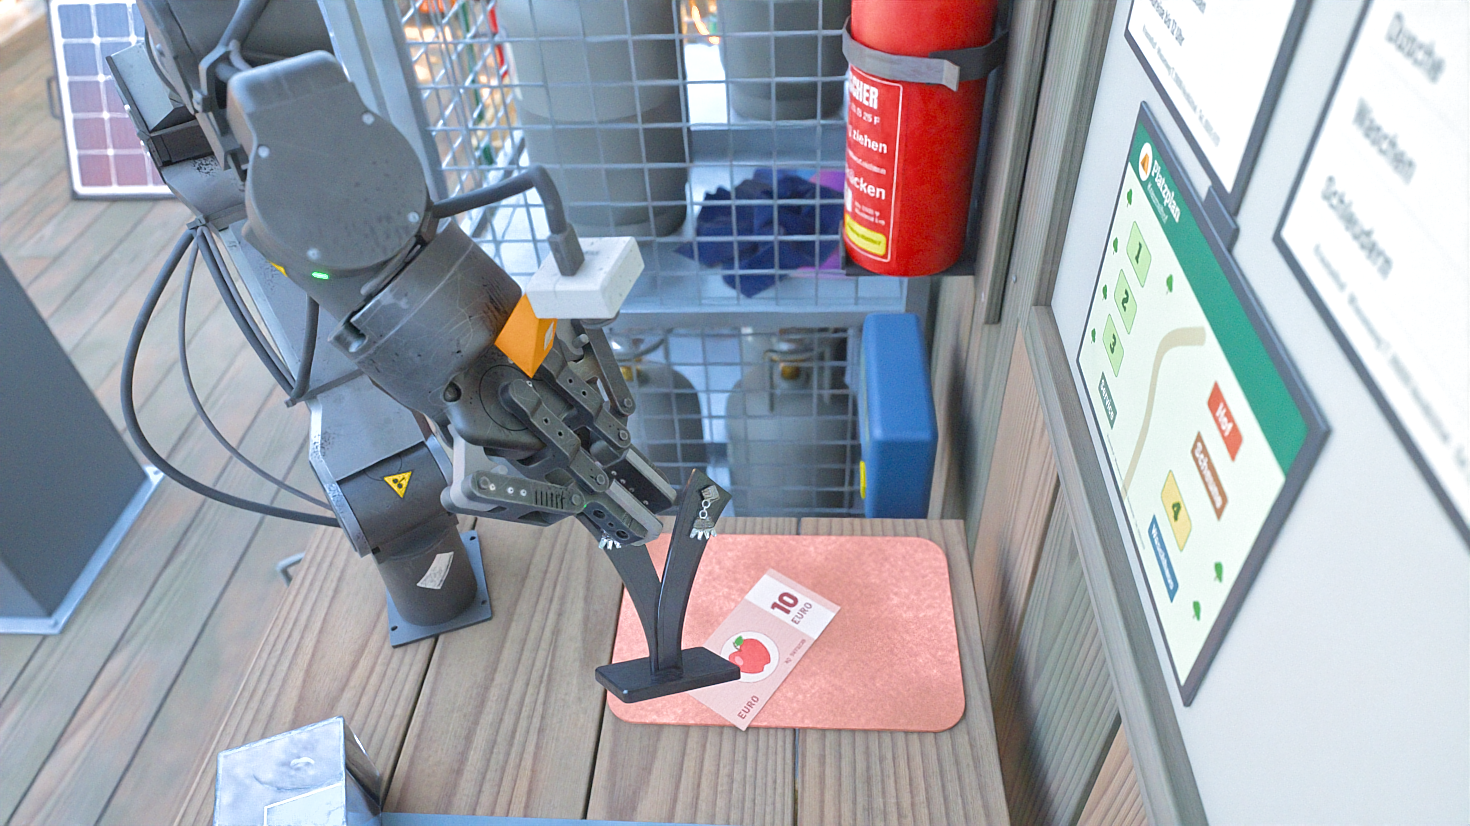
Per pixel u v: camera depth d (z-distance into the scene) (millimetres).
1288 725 303
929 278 1191
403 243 348
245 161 407
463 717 700
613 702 700
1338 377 275
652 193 1301
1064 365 557
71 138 3045
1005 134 748
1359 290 260
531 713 699
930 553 785
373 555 699
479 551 807
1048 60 678
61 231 2960
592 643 741
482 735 689
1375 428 257
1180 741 387
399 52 1040
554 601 771
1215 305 351
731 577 777
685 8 4063
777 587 767
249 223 385
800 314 1242
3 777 1639
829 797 643
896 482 963
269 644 754
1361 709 263
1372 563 258
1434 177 229
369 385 675
